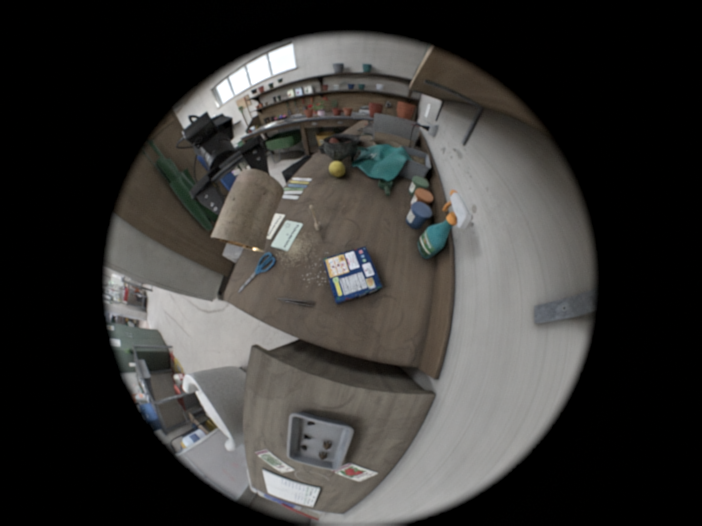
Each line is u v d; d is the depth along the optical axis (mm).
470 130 156
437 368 240
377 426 193
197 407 619
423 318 360
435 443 116
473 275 235
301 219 453
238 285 381
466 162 240
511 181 100
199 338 1021
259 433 164
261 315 357
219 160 91
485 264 200
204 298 925
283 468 116
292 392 216
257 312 359
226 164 104
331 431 186
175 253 512
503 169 110
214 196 110
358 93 824
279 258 409
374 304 372
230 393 508
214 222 783
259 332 1114
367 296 378
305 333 347
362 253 372
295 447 159
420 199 405
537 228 68
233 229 106
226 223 101
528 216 82
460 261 294
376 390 224
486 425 60
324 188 503
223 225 100
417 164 442
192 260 699
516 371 69
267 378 222
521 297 102
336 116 1007
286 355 301
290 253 414
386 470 131
